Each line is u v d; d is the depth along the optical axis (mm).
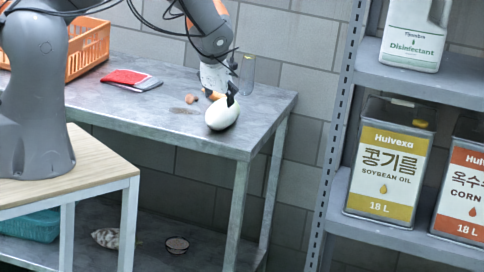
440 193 2465
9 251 2889
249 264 3016
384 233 2506
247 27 2908
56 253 2917
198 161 3180
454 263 2455
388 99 2529
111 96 2629
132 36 3072
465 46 2683
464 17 2650
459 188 2433
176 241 3036
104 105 2544
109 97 2617
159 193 3295
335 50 2833
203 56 2258
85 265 2867
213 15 2130
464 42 2680
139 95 2671
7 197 1873
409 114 2537
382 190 2519
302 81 2916
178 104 2639
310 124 2967
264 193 3136
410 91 2303
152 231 3155
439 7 2665
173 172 3236
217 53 2264
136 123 2451
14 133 1941
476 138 2409
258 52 2930
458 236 2491
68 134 2060
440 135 2823
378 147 2470
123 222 2159
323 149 2987
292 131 3001
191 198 3254
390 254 3056
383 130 2445
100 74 2821
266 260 3179
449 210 2470
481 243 2471
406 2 2336
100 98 2598
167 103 2634
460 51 2695
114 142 3275
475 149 2375
